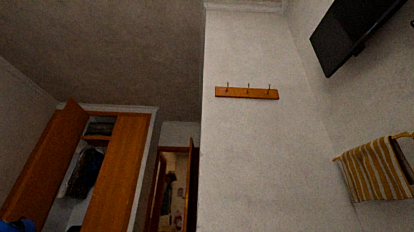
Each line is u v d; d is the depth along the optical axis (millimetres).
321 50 940
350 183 776
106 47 2189
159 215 4095
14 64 2508
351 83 882
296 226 786
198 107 3365
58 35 2057
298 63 1329
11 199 2571
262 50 1391
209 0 1650
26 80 2776
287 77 1251
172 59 2329
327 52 893
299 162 936
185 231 2286
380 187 641
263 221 791
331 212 820
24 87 2775
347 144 890
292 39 1477
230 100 1129
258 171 904
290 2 1555
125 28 1949
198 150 3676
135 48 2188
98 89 2976
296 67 1306
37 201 2336
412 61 629
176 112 3590
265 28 1543
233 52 1367
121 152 2996
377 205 728
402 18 667
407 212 624
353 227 792
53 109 3338
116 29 1964
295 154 959
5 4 1757
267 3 1657
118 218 2505
